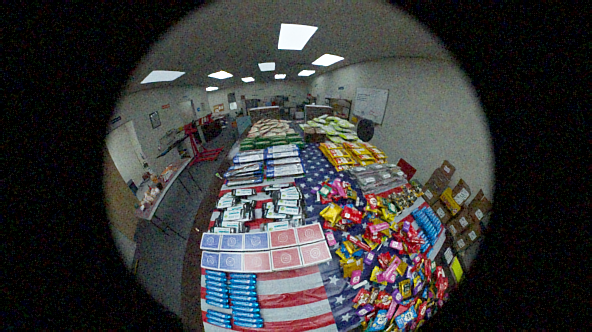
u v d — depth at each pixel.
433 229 0.283
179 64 0.684
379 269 0.244
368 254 0.312
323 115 1.552
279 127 1.319
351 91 2.675
